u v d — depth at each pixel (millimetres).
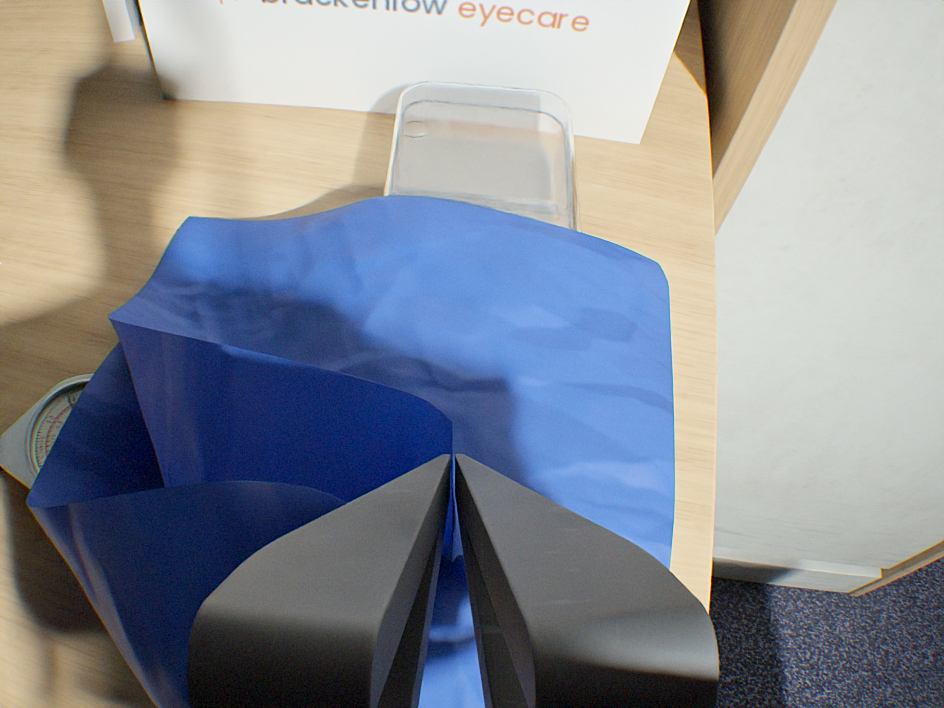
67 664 187
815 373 501
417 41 276
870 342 456
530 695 69
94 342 243
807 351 480
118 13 315
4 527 206
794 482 667
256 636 68
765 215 381
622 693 66
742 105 317
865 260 391
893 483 634
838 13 266
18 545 204
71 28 336
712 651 67
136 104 306
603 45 270
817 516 732
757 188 365
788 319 455
